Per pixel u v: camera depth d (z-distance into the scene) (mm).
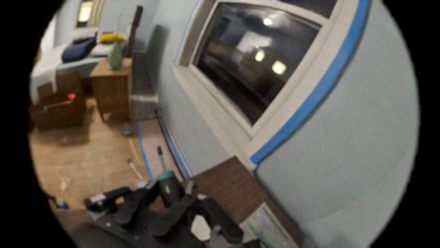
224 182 297
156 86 1580
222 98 690
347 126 210
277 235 199
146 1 1610
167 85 1163
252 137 570
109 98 767
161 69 1322
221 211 74
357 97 178
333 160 243
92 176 470
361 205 104
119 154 780
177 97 978
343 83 206
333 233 117
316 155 288
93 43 718
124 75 738
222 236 51
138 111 1251
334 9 185
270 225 225
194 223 176
